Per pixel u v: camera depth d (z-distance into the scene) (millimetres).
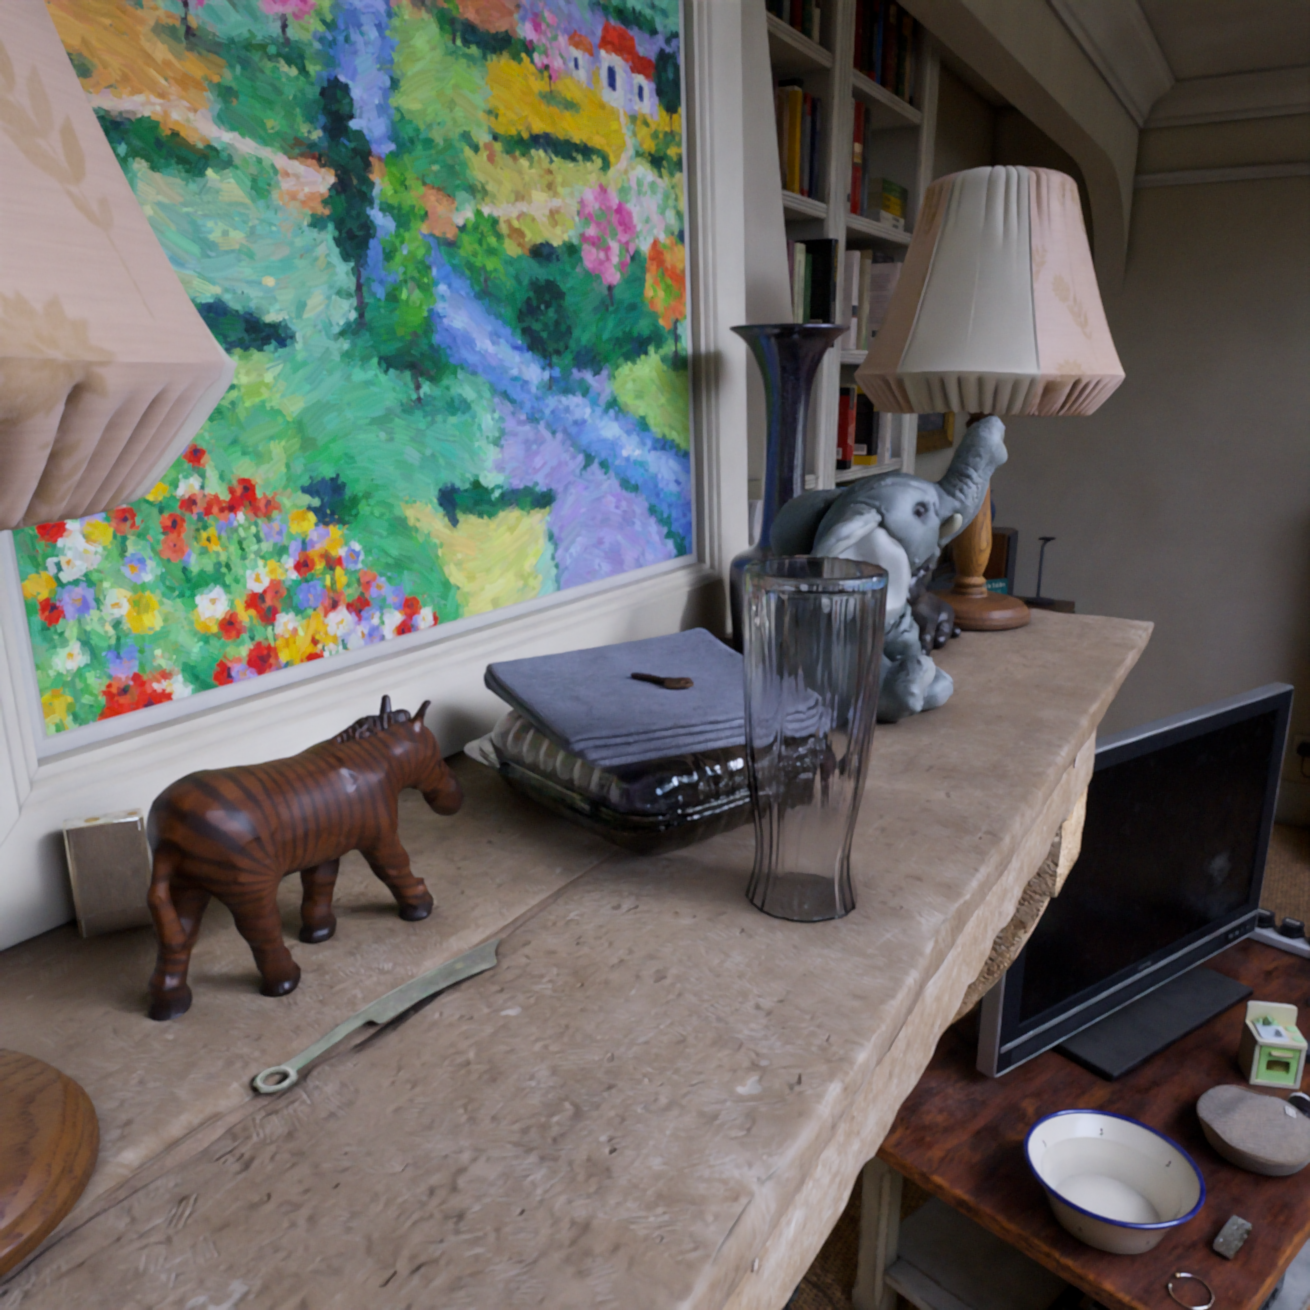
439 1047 512
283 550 753
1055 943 1933
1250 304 3917
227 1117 466
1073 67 2948
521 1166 435
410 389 844
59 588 619
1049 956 1930
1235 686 4217
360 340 796
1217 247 3931
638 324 1116
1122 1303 1494
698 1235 402
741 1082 486
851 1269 2111
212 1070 492
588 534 1073
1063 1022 1997
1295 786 4175
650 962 584
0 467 285
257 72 699
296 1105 472
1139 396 4170
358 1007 542
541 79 946
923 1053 822
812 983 565
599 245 1043
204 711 705
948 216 1234
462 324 888
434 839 740
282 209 726
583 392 1043
